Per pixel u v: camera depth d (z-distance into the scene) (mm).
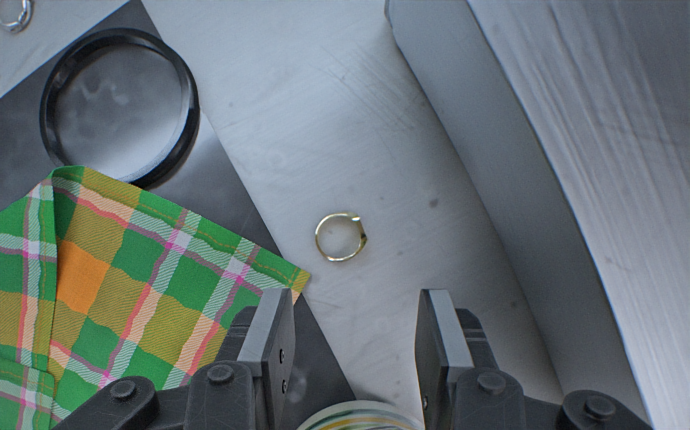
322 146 180
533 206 129
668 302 96
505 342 186
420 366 112
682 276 94
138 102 183
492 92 115
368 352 195
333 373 196
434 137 174
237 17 173
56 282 201
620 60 88
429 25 128
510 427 68
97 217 191
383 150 178
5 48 187
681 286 95
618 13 86
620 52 87
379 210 183
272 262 189
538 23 88
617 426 65
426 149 175
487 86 116
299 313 193
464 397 75
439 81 146
